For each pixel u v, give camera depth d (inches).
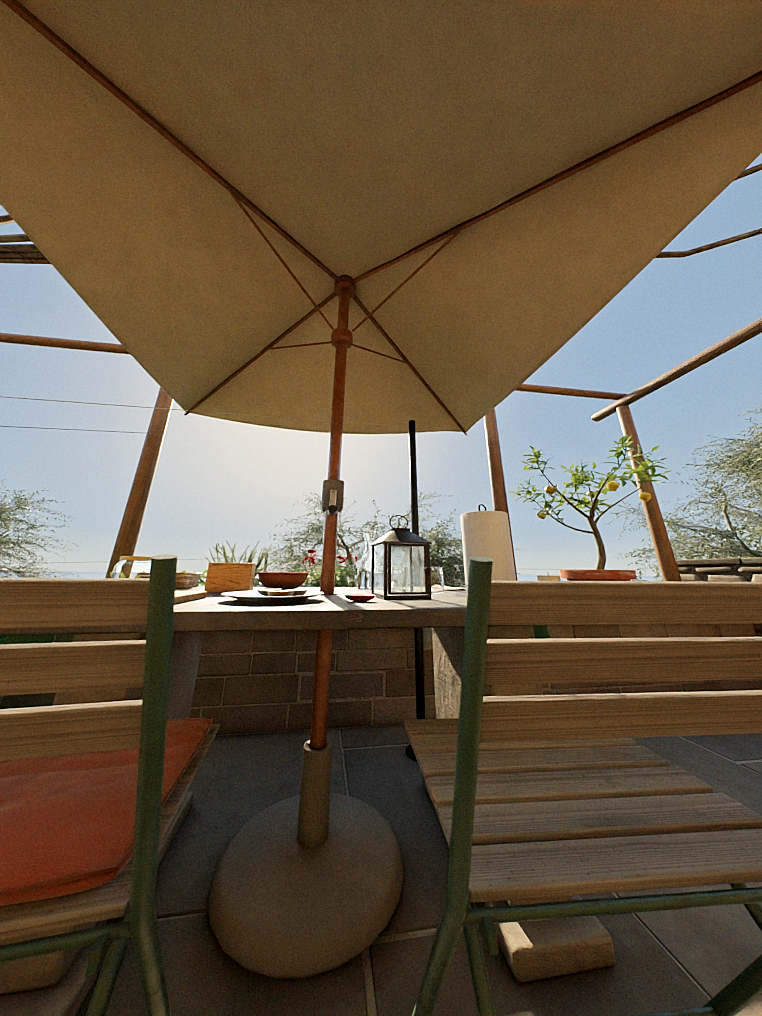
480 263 41.12
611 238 34.28
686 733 11.39
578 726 11.05
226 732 50.14
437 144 27.39
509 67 21.75
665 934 23.02
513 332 47.41
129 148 30.74
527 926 22.01
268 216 39.04
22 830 11.93
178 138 30.84
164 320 45.60
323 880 24.60
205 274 42.22
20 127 27.13
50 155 28.96
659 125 27.70
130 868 11.89
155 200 34.54
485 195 34.18
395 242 41.30
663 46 21.16
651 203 31.27
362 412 72.60
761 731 11.61
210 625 19.66
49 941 9.83
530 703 10.87
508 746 20.44
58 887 10.61
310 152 29.43
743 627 69.33
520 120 25.35
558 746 20.64
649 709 11.20
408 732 22.19
